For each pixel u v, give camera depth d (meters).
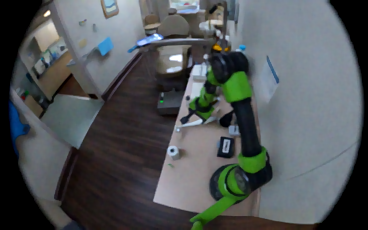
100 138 1.628
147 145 1.535
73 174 1.232
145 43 1.501
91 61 1.612
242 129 0.237
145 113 1.861
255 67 0.718
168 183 0.500
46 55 2.182
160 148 1.500
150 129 1.681
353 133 0.071
